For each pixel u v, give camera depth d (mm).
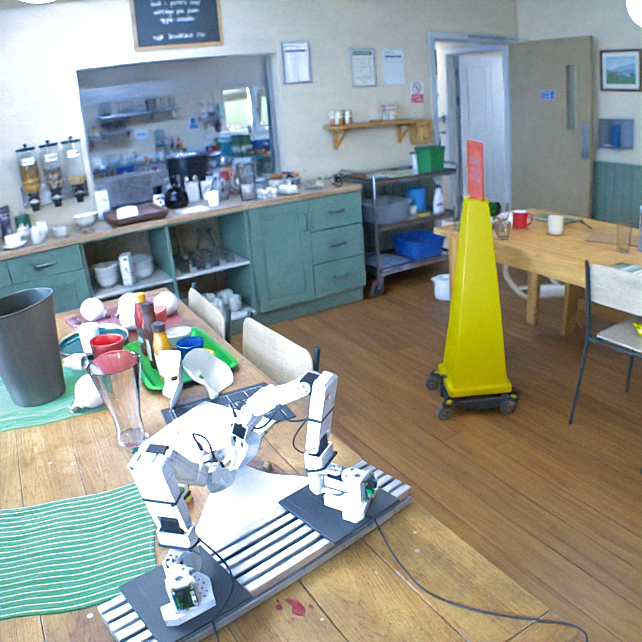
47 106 3392
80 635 794
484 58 6277
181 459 794
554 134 4962
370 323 3971
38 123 3395
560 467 2276
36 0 1065
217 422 1399
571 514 1998
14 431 1413
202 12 3703
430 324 3871
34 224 3566
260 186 4416
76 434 1388
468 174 2576
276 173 4186
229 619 818
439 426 2679
